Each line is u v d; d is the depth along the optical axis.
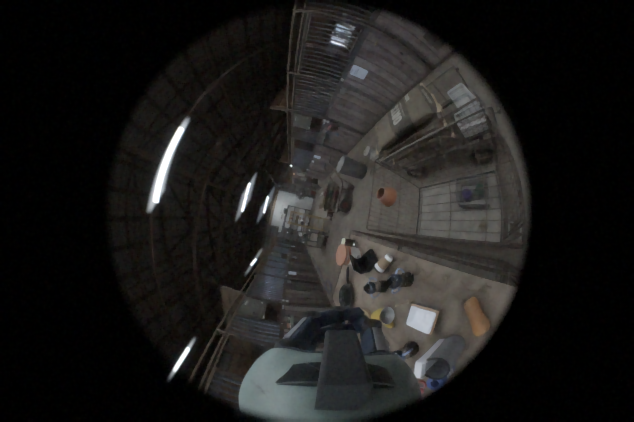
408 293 0.336
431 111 0.336
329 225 4.185
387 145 0.831
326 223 4.611
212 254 3.809
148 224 0.545
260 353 1.818
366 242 0.762
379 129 0.863
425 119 0.413
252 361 1.531
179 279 1.629
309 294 2.735
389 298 0.419
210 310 2.370
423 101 0.348
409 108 0.470
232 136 3.602
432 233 0.802
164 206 1.542
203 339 1.215
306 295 2.659
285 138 8.162
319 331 0.081
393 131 0.684
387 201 0.626
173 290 1.229
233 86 1.798
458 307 0.115
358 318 0.092
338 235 3.196
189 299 1.688
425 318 0.197
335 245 3.222
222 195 5.005
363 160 2.625
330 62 2.166
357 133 2.735
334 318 0.088
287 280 3.208
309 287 3.108
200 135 2.110
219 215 4.872
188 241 2.496
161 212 1.398
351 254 0.741
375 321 0.076
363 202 2.318
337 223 3.483
